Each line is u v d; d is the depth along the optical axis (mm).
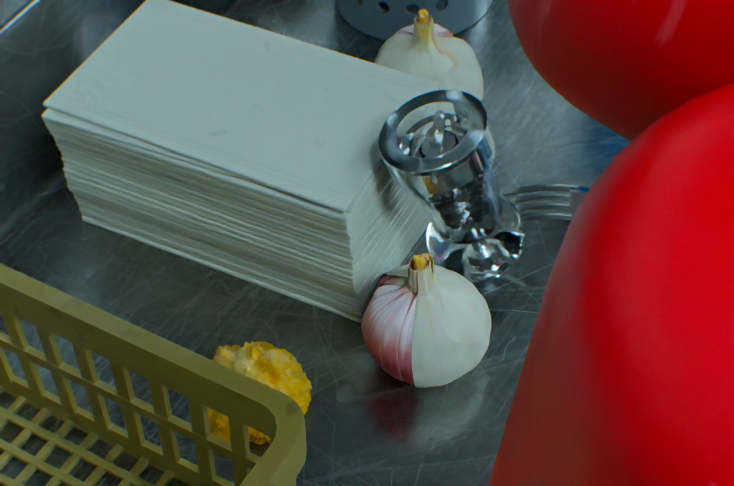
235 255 648
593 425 144
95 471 592
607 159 693
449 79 677
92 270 671
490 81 737
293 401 501
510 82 735
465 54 684
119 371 549
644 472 139
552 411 155
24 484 594
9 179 682
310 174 589
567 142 703
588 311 145
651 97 205
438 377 587
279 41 647
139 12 669
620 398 140
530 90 730
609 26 201
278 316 644
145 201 648
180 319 647
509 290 644
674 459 136
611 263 145
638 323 140
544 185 668
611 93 211
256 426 517
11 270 553
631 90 207
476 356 590
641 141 157
